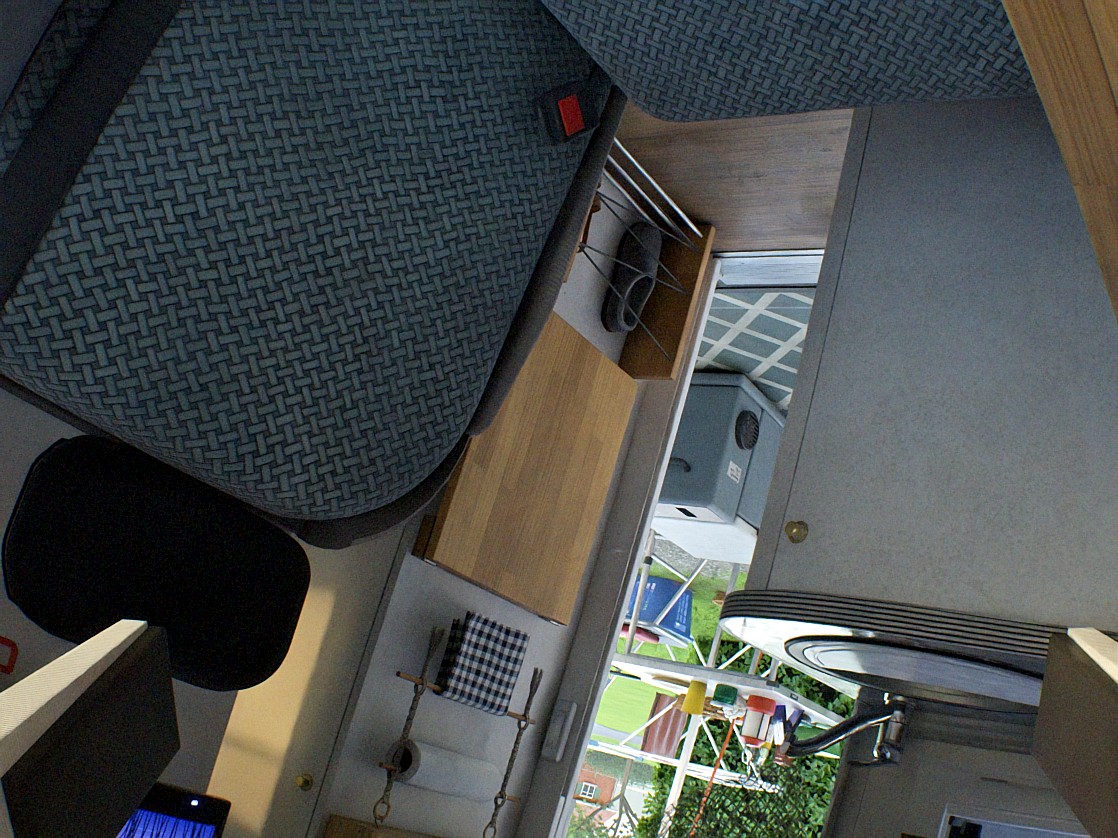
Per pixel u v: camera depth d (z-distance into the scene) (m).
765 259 2.463
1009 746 1.737
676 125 2.081
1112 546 1.225
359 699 1.819
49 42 0.675
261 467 0.867
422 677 1.858
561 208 1.146
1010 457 1.322
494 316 1.042
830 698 6.905
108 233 0.734
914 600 1.304
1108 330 1.330
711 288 2.488
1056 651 0.098
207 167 0.787
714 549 3.367
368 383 0.933
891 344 1.463
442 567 1.938
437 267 0.978
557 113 0.988
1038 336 1.368
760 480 3.155
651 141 2.157
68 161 0.700
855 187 1.629
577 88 1.008
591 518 2.226
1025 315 1.387
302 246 0.864
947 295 1.447
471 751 2.044
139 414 0.782
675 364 2.292
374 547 1.943
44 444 0.832
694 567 5.600
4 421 0.802
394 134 0.926
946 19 0.823
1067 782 0.092
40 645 0.828
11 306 0.687
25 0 0.579
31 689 0.082
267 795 1.835
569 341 2.149
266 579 0.891
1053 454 1.300
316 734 1.835
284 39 0.824
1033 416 1.330
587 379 2.198
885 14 0.843
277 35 0.818
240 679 0.881
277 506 0.907
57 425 0.841
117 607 0.778
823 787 6.627
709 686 3.976
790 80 0.959
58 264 0.708
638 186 2.188
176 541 0.823
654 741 6.572
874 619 1.295
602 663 2.227
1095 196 0.520
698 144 2.120
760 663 7.212
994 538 1.291
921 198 1.530
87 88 0.701
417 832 1.933
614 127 1.179
